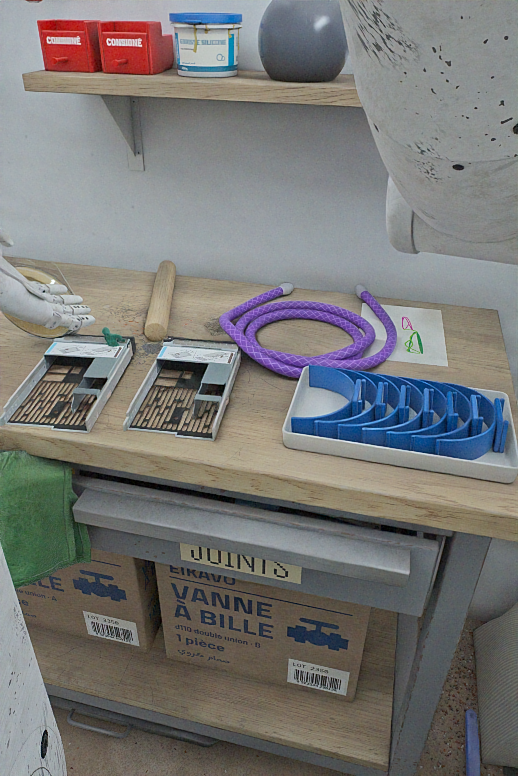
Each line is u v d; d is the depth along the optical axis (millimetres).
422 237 317
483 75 165
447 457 617
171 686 1051
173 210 1032
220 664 1063
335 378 739
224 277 1077
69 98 971
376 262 995
